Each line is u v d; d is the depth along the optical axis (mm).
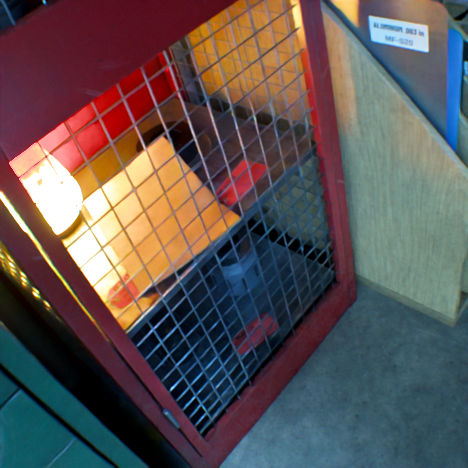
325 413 1226
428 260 1181
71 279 660
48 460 591
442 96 884
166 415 922
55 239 619
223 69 1105
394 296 1381
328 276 1328
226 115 1174
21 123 531
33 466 576
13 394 522
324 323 1326
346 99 1016
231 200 973
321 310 1266
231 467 1188
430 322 1322
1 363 503
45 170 915
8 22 666
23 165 890
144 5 586
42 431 567
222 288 1333
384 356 1290
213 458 1155
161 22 614
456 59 880
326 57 897
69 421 607
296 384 1297
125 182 1050
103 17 554
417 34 827
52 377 562
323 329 1336
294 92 1104
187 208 978
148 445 1272
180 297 1394
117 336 763
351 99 1007
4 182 541
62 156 1115
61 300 662
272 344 1231
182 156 1055
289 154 1028
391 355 1287
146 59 619
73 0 519
